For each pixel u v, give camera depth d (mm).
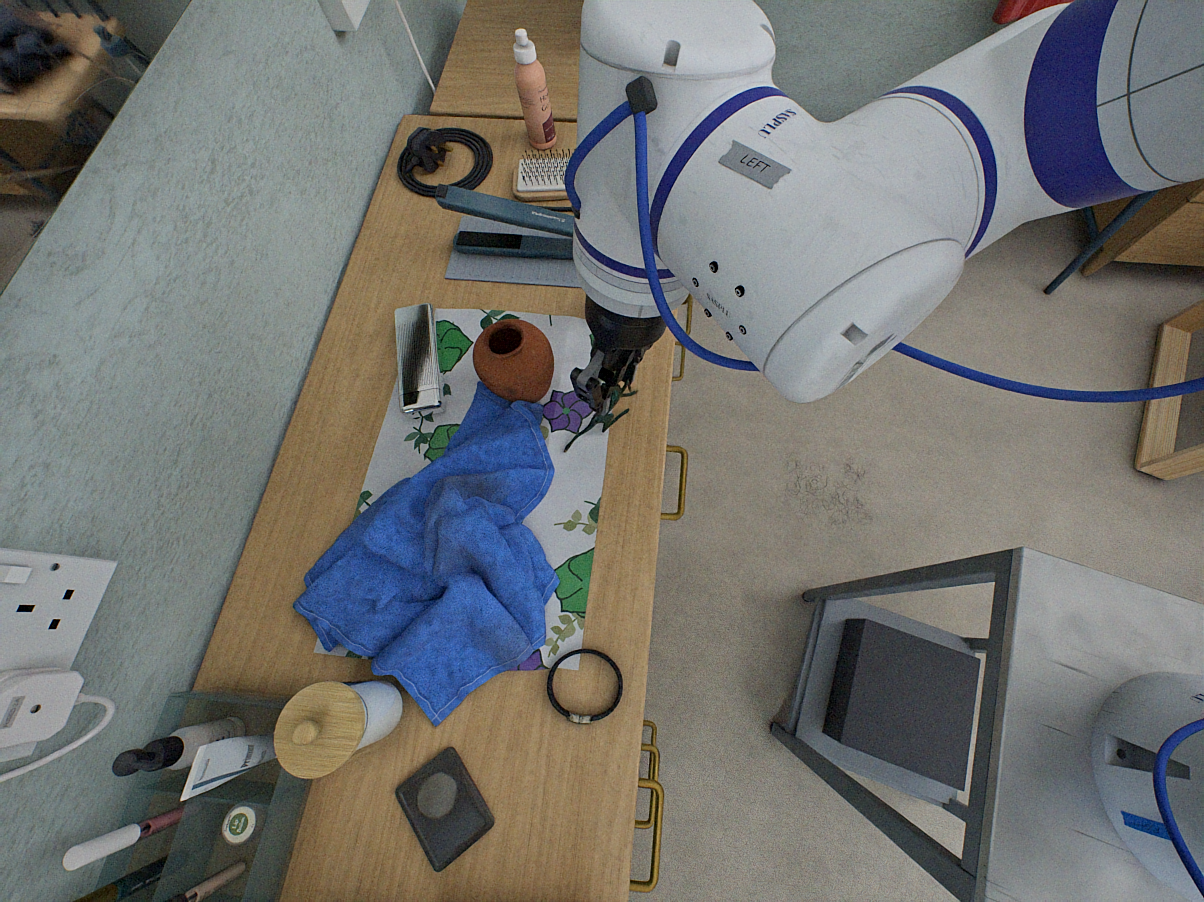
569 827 445
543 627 492
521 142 740
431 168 715
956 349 1467
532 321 629
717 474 1350
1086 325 1486
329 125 632
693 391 1438
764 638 1205
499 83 785
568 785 456
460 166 726
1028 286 1538
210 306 491
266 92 534
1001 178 219
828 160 204
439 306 642
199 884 397
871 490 1326
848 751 990
